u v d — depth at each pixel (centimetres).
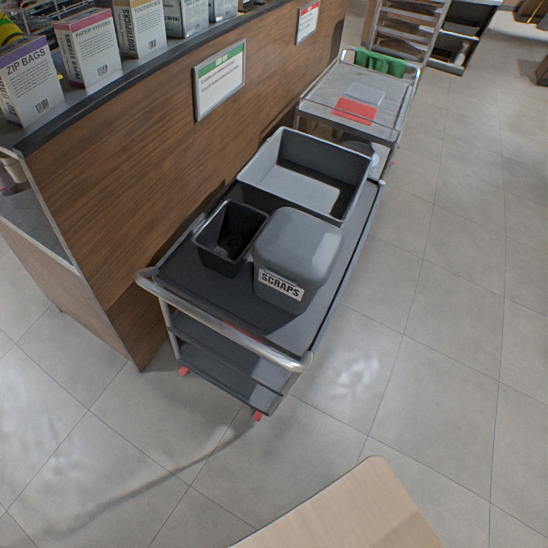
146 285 84.8
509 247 198.2
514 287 178.5
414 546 62.6
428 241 205.8
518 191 233.4
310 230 80.1
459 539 108.6
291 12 136.7
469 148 271.6
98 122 75.5
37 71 65.4
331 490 71.9
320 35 184.5
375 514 67.3
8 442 141.7
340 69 183.5
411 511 66.8
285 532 66.9
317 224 81.5
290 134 120.5
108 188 88.7
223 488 128.9
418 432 135.1
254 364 114.3
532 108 321.2
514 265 188.7
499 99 335.5
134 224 106.3
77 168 76.2
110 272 105.8
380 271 193.8
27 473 133.0
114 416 150.7
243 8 463.8
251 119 149.2
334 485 72.6
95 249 94.7
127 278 116.2
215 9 103.9
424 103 324.2
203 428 146.1
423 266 193.8
